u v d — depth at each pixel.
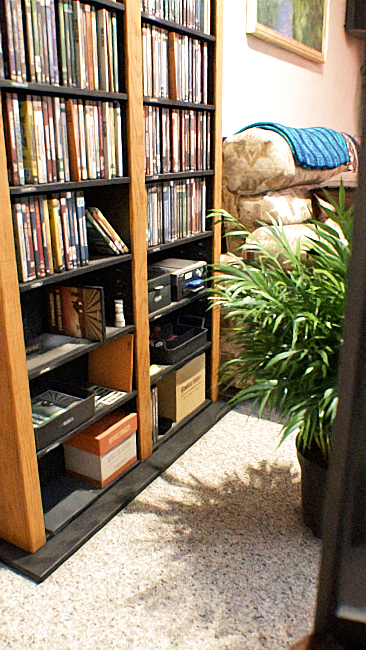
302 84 2.820
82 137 1.175
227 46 2.066
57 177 1.148
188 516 1.385
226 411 1.907
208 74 1.624
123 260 1.361
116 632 1.048
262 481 1.529
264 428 1.818
